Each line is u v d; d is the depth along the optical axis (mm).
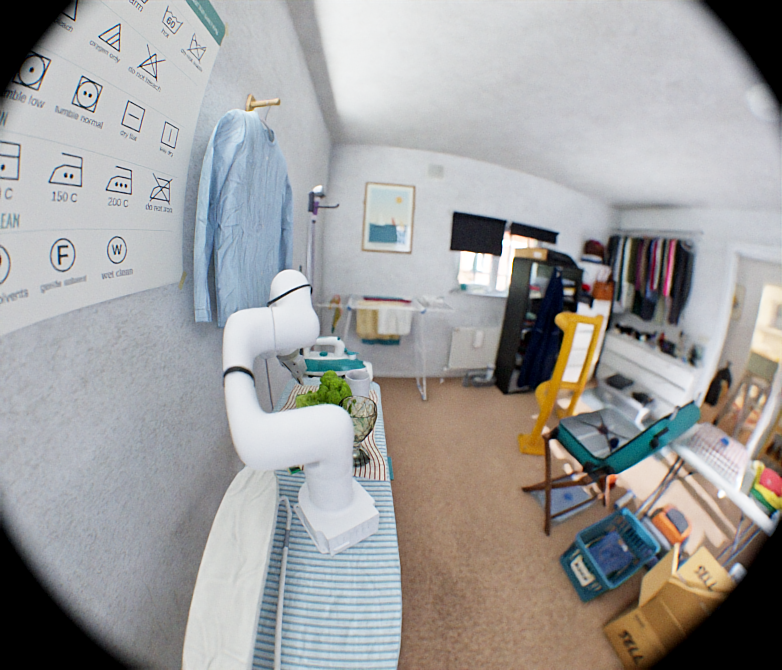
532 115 1243
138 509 229
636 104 671
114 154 197
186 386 474
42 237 109
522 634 387
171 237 401
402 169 2303
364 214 2368
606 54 472
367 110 1527
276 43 570
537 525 979
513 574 713
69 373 163
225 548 212
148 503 260
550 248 2406
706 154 605
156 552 219
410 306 2165
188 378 485
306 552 309
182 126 336
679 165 928
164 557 232
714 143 467
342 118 1653
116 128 179
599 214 2571
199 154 430
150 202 317
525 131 1490
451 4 505
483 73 947
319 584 251
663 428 512
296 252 1466
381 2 528
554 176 2239
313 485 330
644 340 2065
